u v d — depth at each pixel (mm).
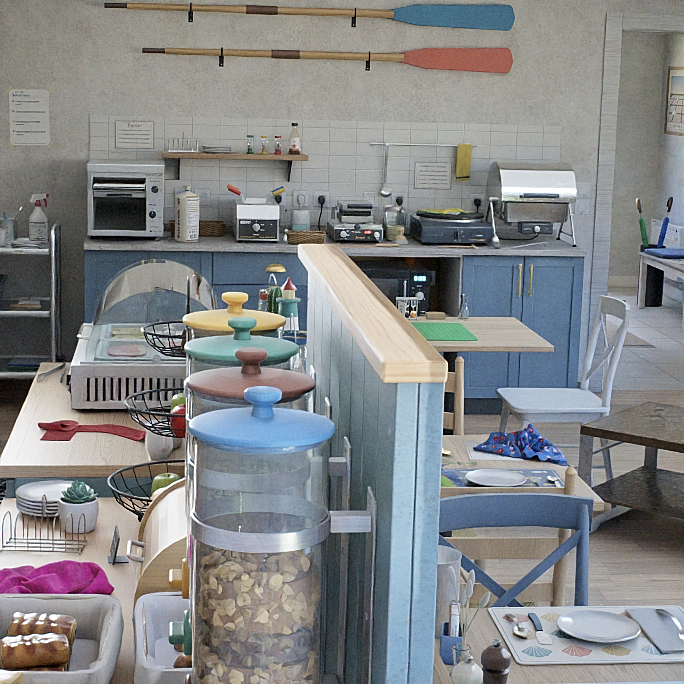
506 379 7964
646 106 12797
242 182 8238
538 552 3473
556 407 6168
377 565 1369
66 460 3434
